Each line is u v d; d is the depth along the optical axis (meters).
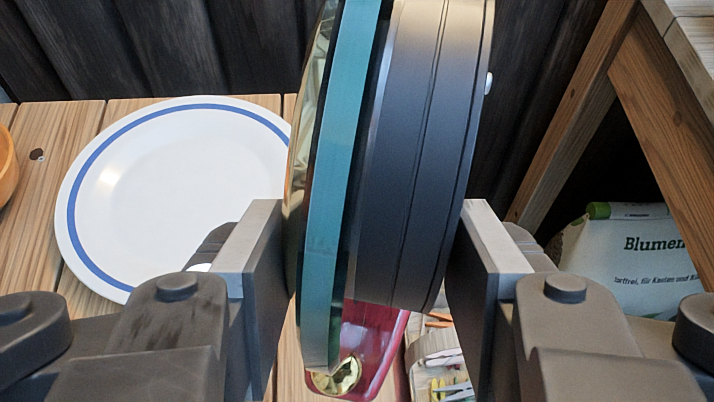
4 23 0.606
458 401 0.617
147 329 0.058
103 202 0.409
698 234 0.478
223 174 0.430
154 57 0.662
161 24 0.620
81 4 0.592
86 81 0.687
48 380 0.058
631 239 0.802
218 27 0.636
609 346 0.054
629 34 0.575
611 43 0.593
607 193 0.998
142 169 0.431
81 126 0.464
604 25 0.604
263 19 0.624
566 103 0.712
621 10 0.567
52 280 0.383
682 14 0.473
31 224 0.408
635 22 0.563
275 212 0.097
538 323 0.059
